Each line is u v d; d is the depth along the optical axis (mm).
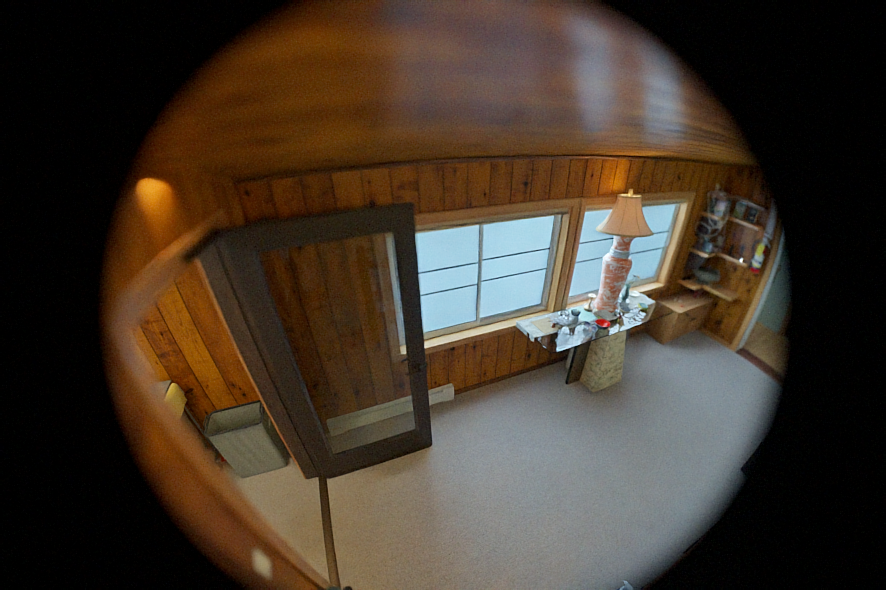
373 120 849
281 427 1955
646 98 753
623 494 2113
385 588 1659
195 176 1062
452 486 2261
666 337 3576
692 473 2176
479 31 406
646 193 2702
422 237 2242
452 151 1639
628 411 2798
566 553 1800
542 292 3031
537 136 1359
